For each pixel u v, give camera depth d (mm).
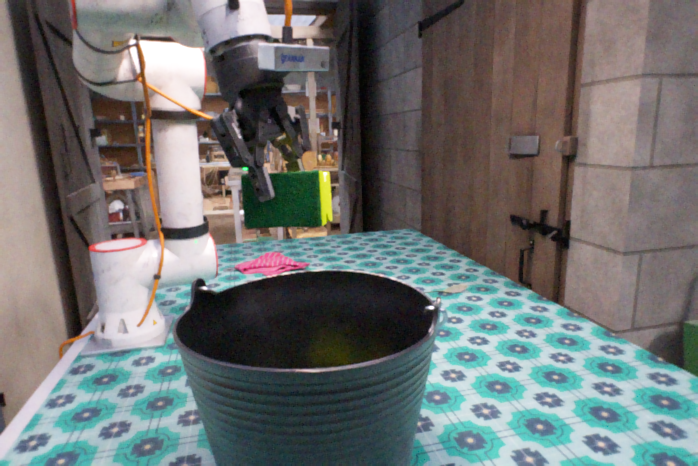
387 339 703
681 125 1037
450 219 1926
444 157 1934
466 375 847
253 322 718
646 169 1041
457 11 1721
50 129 2434
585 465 613
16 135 2379
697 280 1145
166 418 748
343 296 745
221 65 506
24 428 734
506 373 850
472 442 666
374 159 3048
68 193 2621
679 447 641
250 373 439
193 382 507
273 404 450
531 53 1312
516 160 1426
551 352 923
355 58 2706
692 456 623
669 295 1135
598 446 649
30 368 2326
